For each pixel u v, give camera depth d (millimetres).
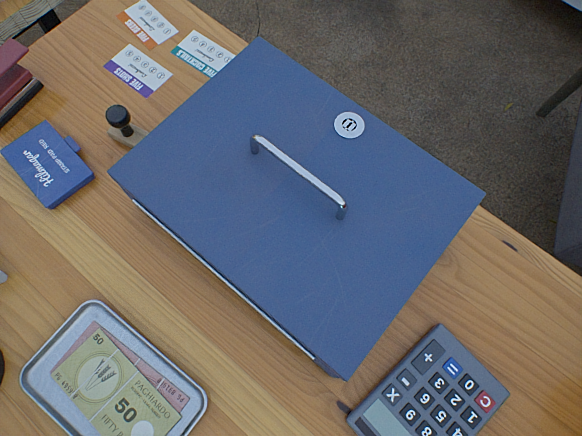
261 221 432
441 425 438
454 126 1476
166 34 633
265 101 482
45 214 531
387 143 466
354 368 384
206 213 434
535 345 485
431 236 429
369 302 405
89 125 577
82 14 645
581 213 937
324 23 1627
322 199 441
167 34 633
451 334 473
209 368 471
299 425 452
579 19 1656
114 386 457
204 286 503
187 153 457
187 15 647
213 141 463
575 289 509
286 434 449
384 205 440
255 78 493
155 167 451
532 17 1656
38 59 614
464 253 522
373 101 1507
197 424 451
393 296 407
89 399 452
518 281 511
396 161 458
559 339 488
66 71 607
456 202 442
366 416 441
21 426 448
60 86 598
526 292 507
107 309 478
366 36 1609
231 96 484
